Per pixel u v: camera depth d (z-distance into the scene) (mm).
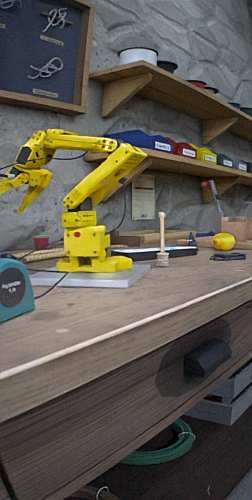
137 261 764
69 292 477
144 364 428
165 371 469
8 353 264
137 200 1488
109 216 1373
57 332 317
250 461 970
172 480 892
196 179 1864
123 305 412
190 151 1355
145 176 1507
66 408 328
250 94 2360
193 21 1631
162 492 839
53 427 315
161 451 997
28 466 290
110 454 392
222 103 1512
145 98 1428
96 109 1215
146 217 1553
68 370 279
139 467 952
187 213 1832
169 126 1604
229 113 1677
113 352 322
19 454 281
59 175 1142
